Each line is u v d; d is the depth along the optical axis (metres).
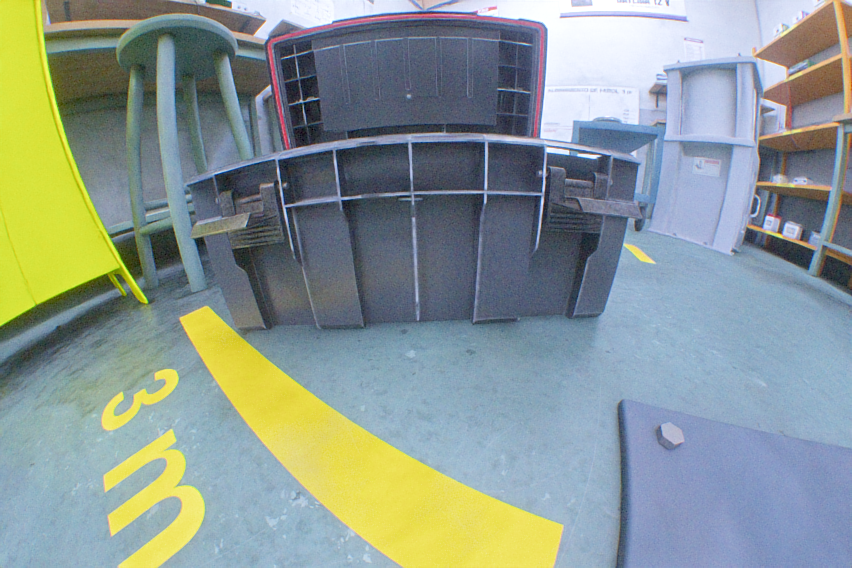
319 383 0.182
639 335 0.206
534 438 0.128
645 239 0.710
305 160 0.180
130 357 0.202
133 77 0.245
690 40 0.806
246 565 0.066
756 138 0.415
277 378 0.185
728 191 0.516
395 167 0.185
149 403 0.145
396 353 0.214
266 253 0.227
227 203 0.173
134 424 0.123
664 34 0.928
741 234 0.581
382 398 0.167
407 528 0.089
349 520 0.092
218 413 0.148
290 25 0.910
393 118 0.336
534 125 0.327
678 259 0.475
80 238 0.224
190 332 0.255
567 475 0.103
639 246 0.593
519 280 0.222
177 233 0.348
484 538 0.082
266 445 0.128
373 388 0.176
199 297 0.369
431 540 0.083
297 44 0.253
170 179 0.314
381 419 0.150
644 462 0.089
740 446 0.070
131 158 0.324
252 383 0.178
